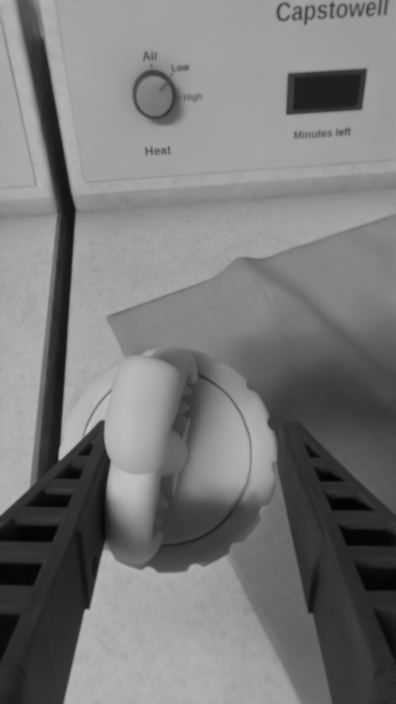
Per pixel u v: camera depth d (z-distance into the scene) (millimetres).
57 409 400
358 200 488
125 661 258
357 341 380
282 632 264
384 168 480
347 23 412
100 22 396
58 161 500
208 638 264
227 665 256
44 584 69
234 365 370
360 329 389
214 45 412
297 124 451
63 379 433
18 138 437
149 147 450
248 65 422
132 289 420
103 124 437
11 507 86
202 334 388
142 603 275
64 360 444
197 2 395
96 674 255
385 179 489
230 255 444
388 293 411
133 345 382
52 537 85
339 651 71
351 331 387
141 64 415
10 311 407
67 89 421
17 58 406
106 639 264
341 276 424
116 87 422
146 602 275
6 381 366
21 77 413
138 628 267
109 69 415
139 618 270
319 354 366
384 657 58
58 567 73
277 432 336
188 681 252
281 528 297
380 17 411
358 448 327
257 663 257
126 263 439
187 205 488
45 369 375
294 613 269
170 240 457
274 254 443
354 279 422
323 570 81
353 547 77
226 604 274
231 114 442
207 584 280
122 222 474
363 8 407
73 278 429
